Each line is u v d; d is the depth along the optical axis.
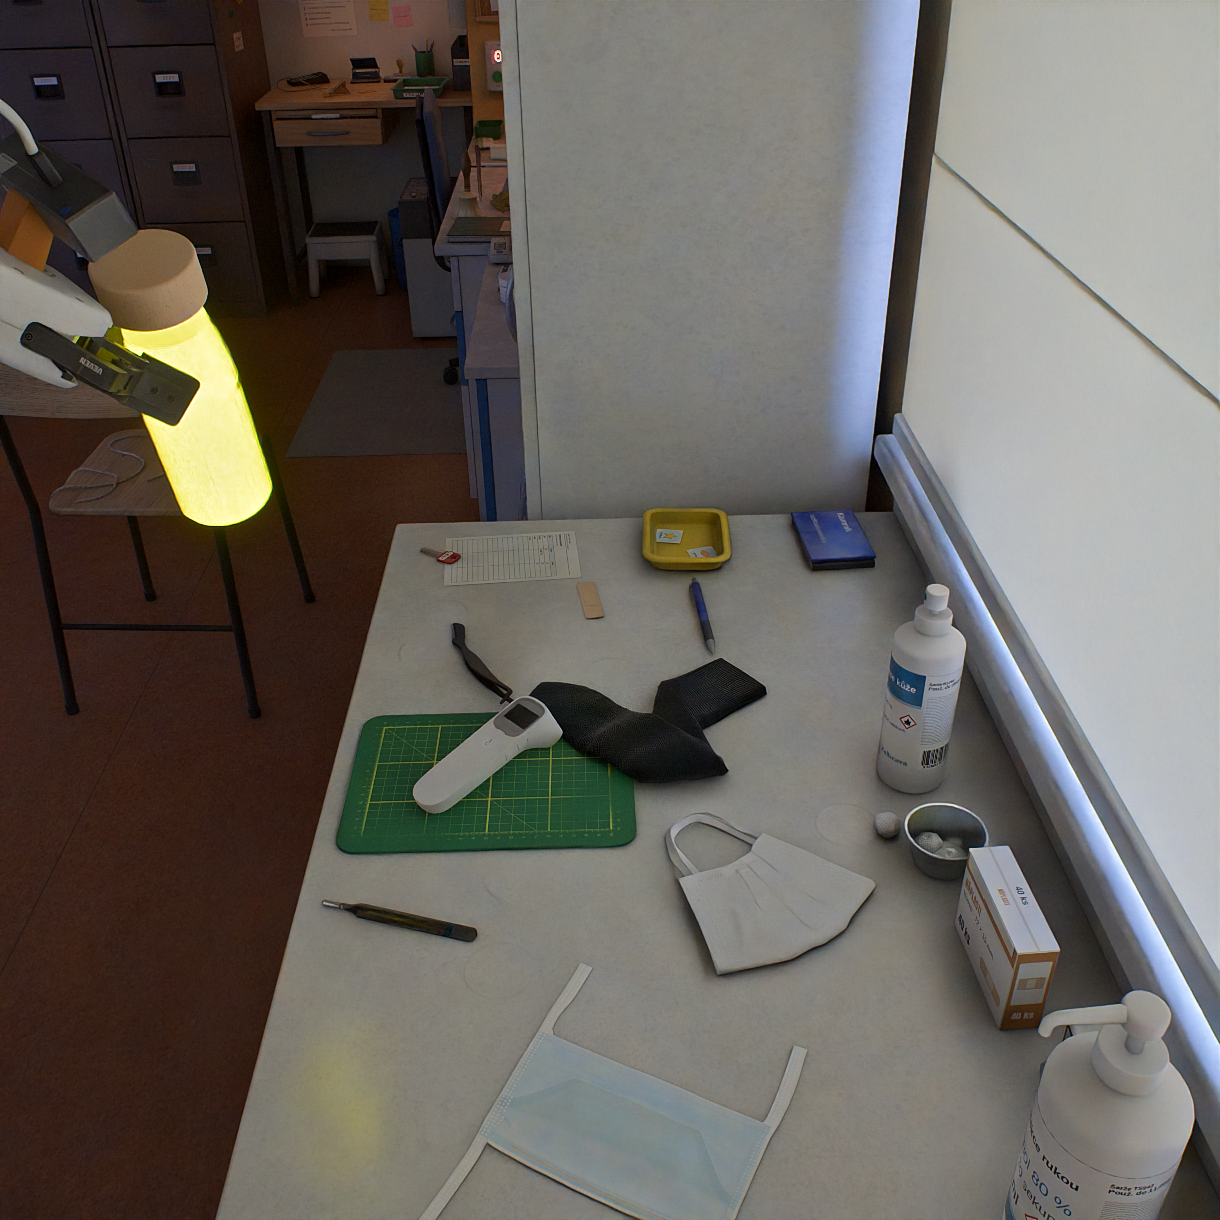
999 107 1.014
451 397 3.954
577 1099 0.756
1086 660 0.862
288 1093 0.770
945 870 0.907
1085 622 0.862
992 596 1.037
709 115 1.231
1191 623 0.708
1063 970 0.846
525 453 1.430
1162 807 0.750
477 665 1.148
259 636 2.776
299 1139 0.743
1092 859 0.811
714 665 1.148
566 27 1.183
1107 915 0.784
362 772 1.032
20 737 2.471
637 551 1.353
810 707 1.106
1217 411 0.672
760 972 0.848
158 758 2.408
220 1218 0.700
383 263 4.994
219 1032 1.849
